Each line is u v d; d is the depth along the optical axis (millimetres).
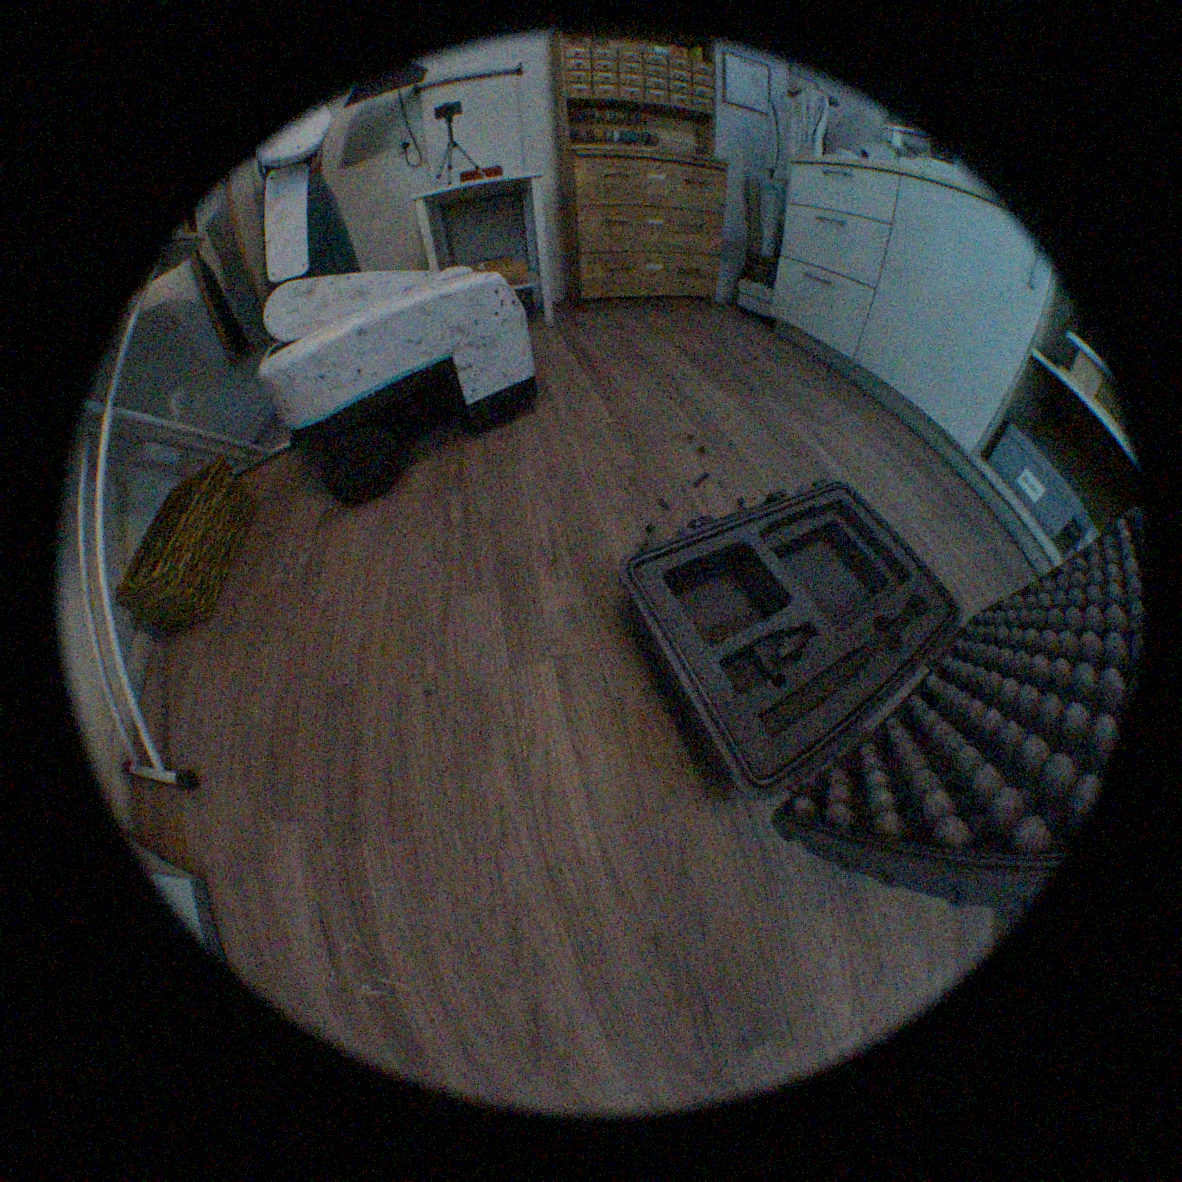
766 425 825
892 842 117
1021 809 63
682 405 878
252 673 449
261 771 350
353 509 685
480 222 1222
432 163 847
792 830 199
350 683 452
